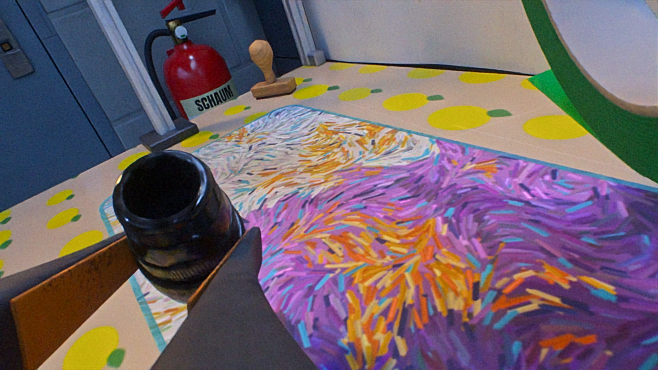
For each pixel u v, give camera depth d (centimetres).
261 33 112.2
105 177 47.2
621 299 16.4
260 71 115.1
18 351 9.8
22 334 9.8
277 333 7.8
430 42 46.0
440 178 27.2
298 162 35.4
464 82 40.1
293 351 7.2
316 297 21.4
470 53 42.2
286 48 104.3
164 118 50.2
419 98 40.0
